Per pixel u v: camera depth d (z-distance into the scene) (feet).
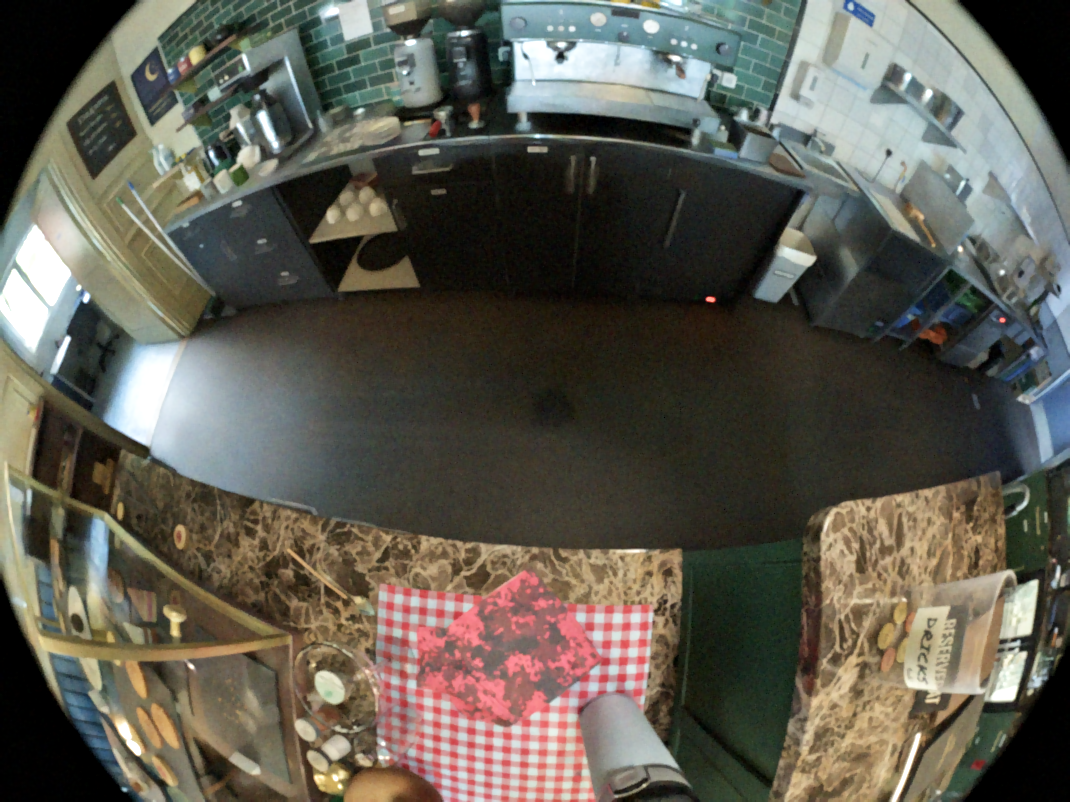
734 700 1.882
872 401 5.079
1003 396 5.192
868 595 0.615
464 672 1.182
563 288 5.459
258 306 6.000
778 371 5.303
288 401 5.060
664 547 4.229
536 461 4.712
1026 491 0.833
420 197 3.882
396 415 4.971
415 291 5.918
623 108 2.863
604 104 2.845
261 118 2.678
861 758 0.359
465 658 1.227
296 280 5.073
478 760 1.029
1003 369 4.813
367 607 1.322
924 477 4.378
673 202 3.941
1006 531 2.110
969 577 0.544
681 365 5.319
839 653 0.559
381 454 4.726
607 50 2.652
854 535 0.692
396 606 1.341
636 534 4.309
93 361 5.470
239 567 1.338
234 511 1.467
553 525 4.368
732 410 5.009
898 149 3.062
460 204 4.019
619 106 2.846
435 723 1.108
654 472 4.642
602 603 1.369
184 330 5.651
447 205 4.026
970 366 5.527
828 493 4.418
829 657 0.559
